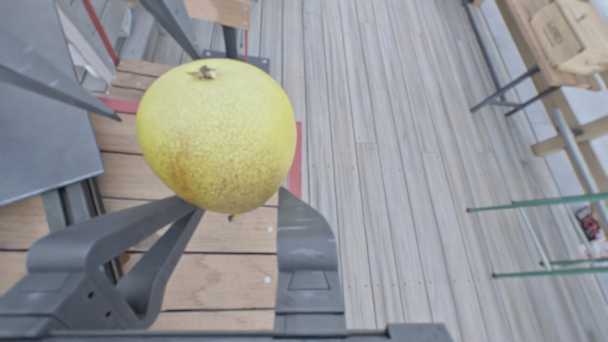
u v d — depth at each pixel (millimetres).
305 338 57
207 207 101
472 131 1560
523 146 1610
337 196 1192
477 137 1550
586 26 1139
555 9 1196
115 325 81
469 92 1696
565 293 1266
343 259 1086
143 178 337
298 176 386
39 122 290
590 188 1178
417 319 1059
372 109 1449
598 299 1296
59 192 276
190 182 82
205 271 312
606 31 1165
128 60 706
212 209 104
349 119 1383
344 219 1156
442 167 1399
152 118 77
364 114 1421
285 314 60
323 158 1254
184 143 74
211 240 326
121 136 351
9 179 263
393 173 1312
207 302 300
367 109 1440
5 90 295
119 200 322
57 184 271
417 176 1338
